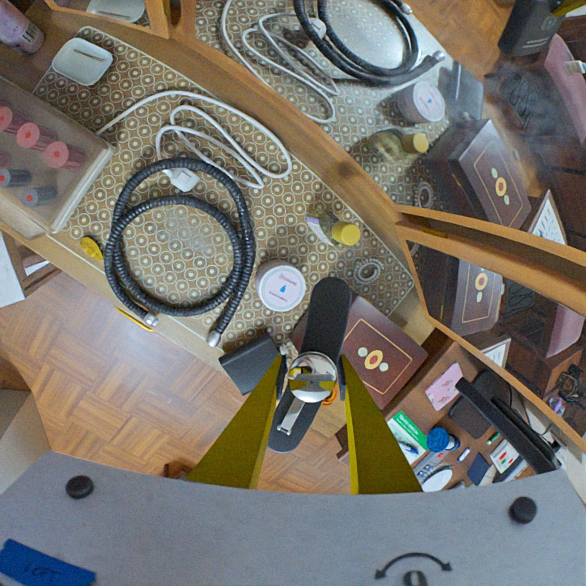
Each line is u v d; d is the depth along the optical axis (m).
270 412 0.125
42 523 0.051
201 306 0.512
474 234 0.328
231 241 0.472
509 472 0.725
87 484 0.059
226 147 0.424
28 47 0.326
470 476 0.695
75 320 1.323
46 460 0.070
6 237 0.670
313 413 0.153
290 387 0.143
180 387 1.463
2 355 1.382
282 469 1.711
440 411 0.594
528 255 0.240
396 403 0.583
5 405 1.335
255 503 0.053
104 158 0.399
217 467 0.095
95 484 0.062
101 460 1.649
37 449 1.444
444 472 0.671
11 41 0.289
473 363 0.547
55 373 1.423
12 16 0.241
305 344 0.153
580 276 0.165
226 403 1.505
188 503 0.055
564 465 0.504
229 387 1.470
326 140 0.398
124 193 0.428
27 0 0.451
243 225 0.459
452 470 0.698
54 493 0.059
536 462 0.268
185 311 0.512
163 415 1.525
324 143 0.413
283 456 1.666
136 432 1.566
